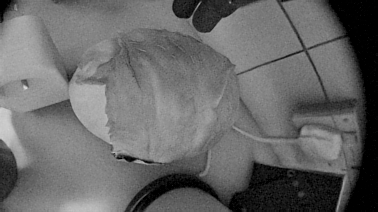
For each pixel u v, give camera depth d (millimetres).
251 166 354
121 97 119
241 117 349
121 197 251
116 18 260
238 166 340
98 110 135
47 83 143
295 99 256
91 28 245
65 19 231
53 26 225
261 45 240
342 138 201
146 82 117
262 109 324
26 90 146
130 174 258
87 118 144
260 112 333
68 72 231
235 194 326
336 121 195
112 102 120
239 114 347
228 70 151
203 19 92
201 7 90
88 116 141
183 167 292
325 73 196
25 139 207
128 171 257
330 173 203
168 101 119
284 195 248
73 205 225
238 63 293
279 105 287
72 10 235
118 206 248
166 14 295
